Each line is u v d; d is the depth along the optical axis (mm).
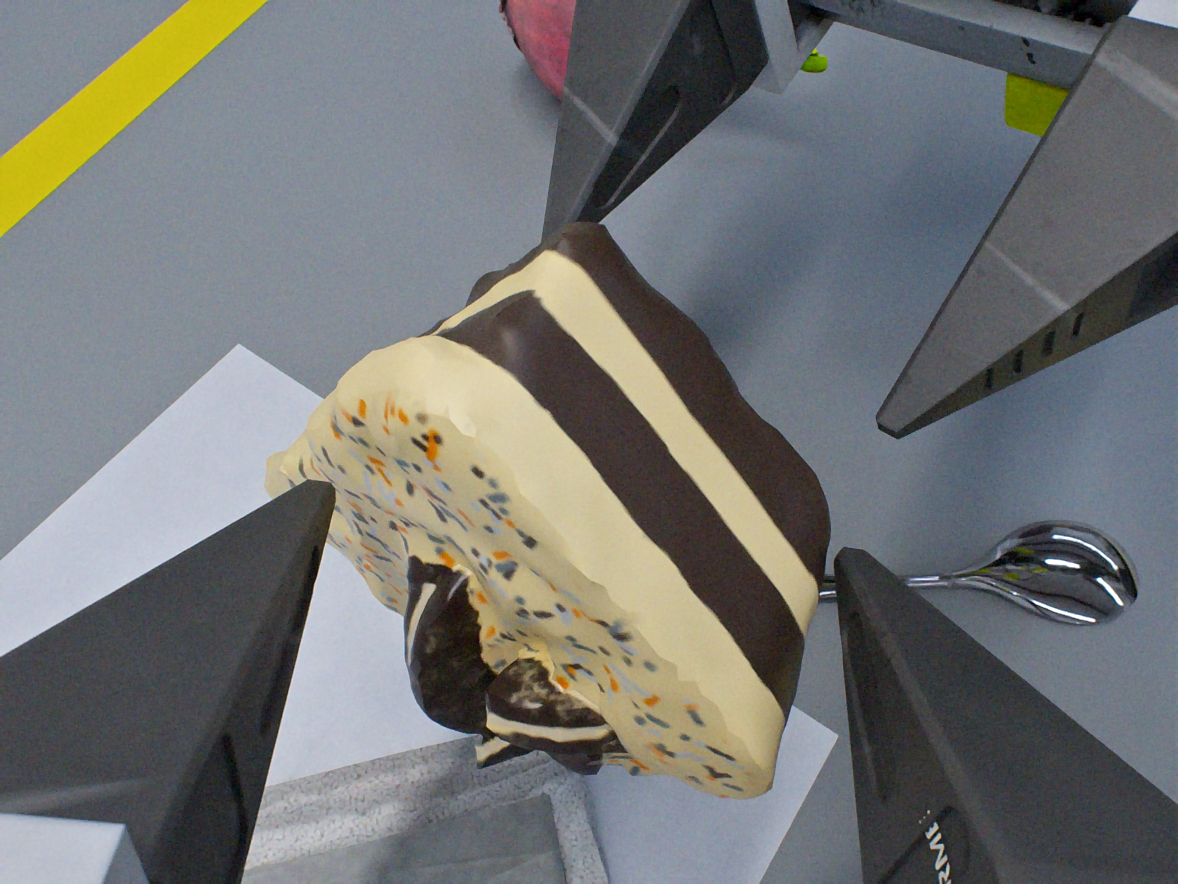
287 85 346
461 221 312
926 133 335
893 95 345
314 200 316
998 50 155
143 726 80
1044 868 82
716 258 304
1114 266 115
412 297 295
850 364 283
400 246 306
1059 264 118
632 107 156
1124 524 256
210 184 320
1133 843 87
